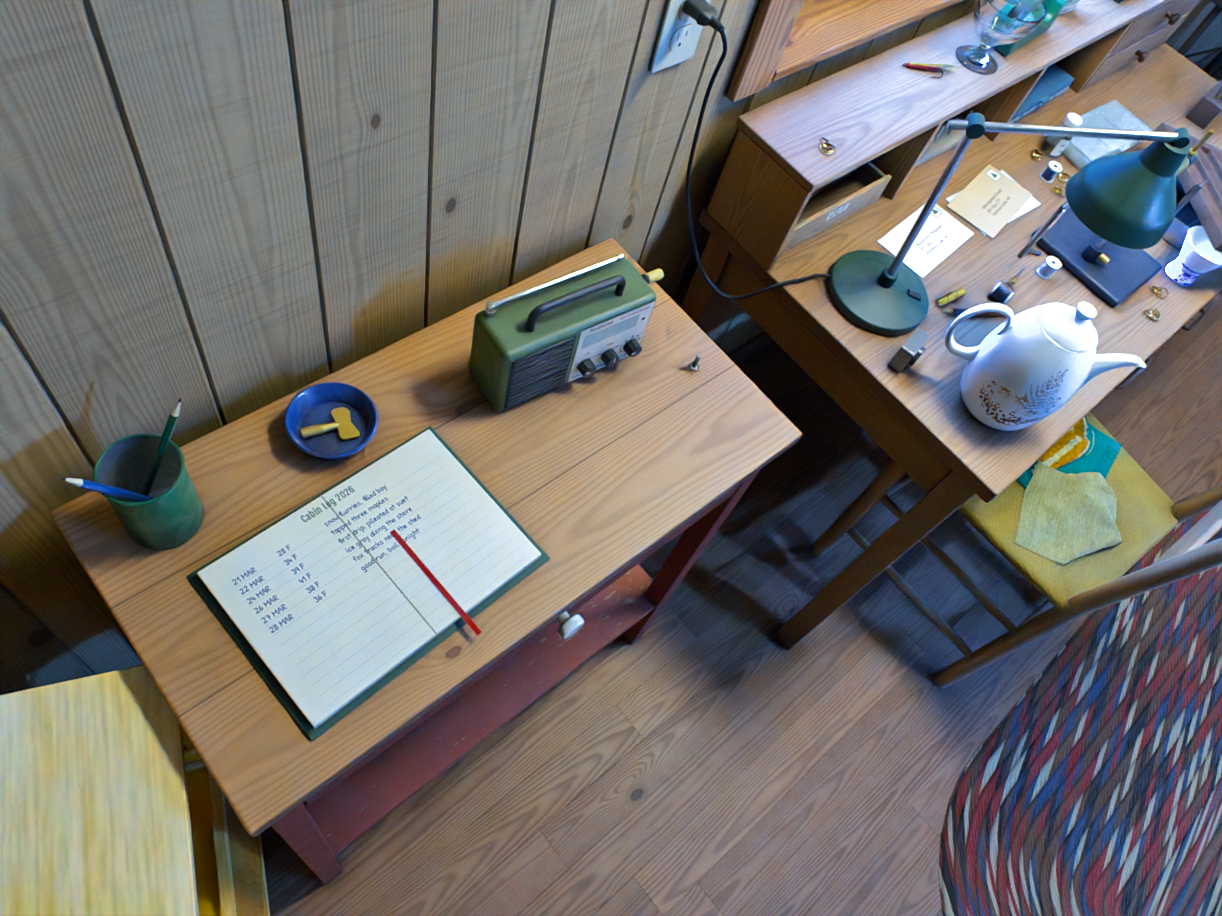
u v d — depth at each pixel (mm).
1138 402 2417
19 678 1107
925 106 1294
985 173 1521
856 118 1244
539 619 914
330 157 795
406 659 862
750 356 2208
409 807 1534
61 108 600
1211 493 1564
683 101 1119
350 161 815
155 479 882
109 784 787
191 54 633
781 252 1312
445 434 1001
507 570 921
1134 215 1054
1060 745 1841
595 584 948
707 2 959
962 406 1240
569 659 1500
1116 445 1695
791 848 1631
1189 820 1816
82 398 816
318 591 869
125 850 766
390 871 1478
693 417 1085
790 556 1945
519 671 1472
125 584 847
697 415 1088
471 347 1003
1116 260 1449
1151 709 1930
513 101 903
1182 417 2423
